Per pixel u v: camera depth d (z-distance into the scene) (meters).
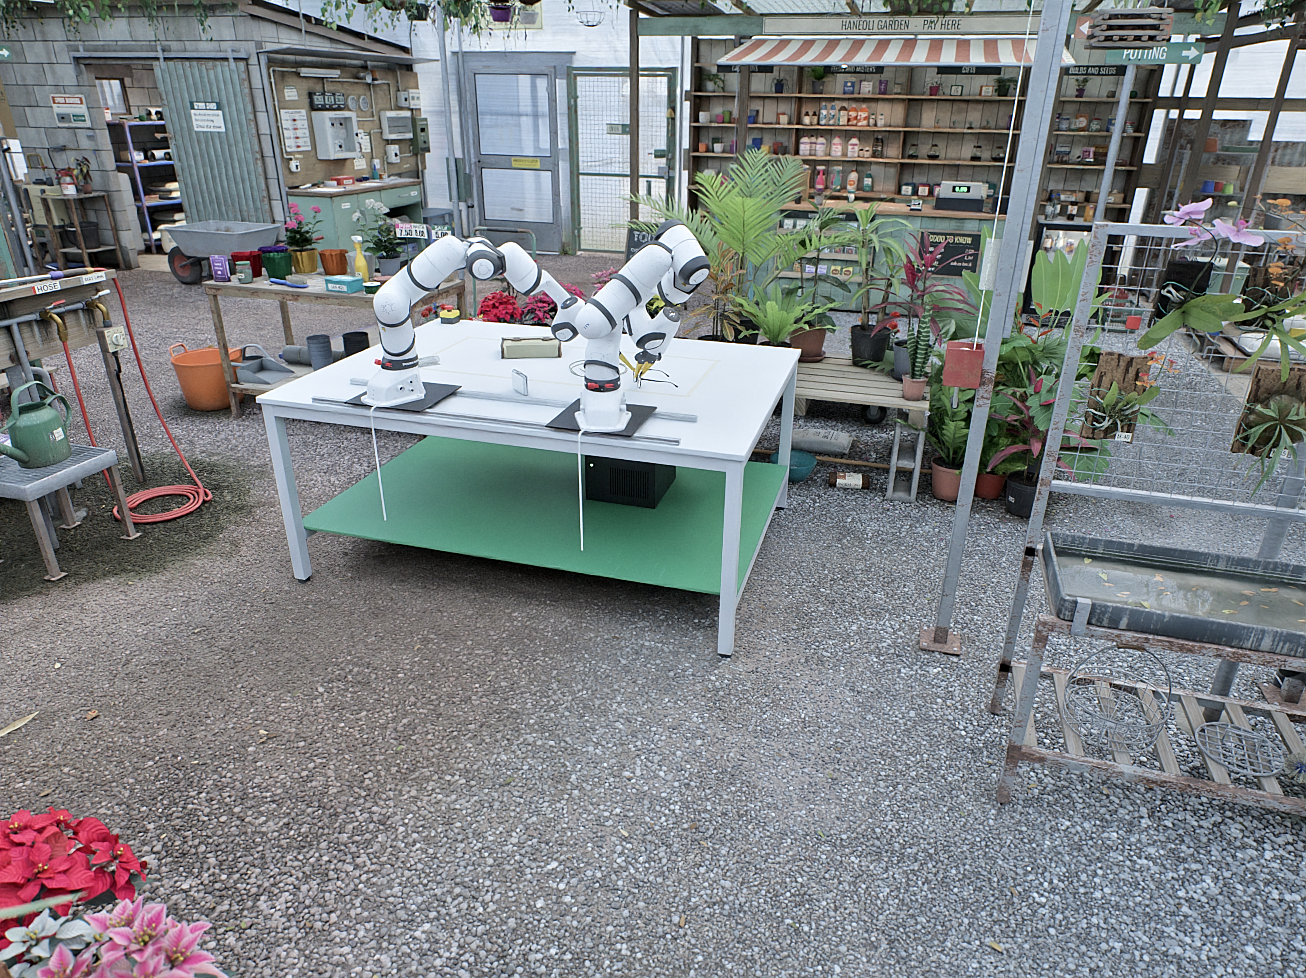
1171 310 2.071
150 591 3.303
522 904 2.047
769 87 9.105
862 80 8.654
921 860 2.184
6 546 3.600
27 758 2.468
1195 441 4.968
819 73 8.734
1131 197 8.528
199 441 4.730
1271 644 1.986
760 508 3.518
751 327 4.517
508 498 3.568
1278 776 2.474
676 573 3.024
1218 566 2.315
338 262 4.931
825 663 2.946
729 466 2.661
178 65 8.101
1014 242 2.467
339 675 2.841
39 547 3.595
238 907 2.023
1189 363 6.490
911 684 2.846
